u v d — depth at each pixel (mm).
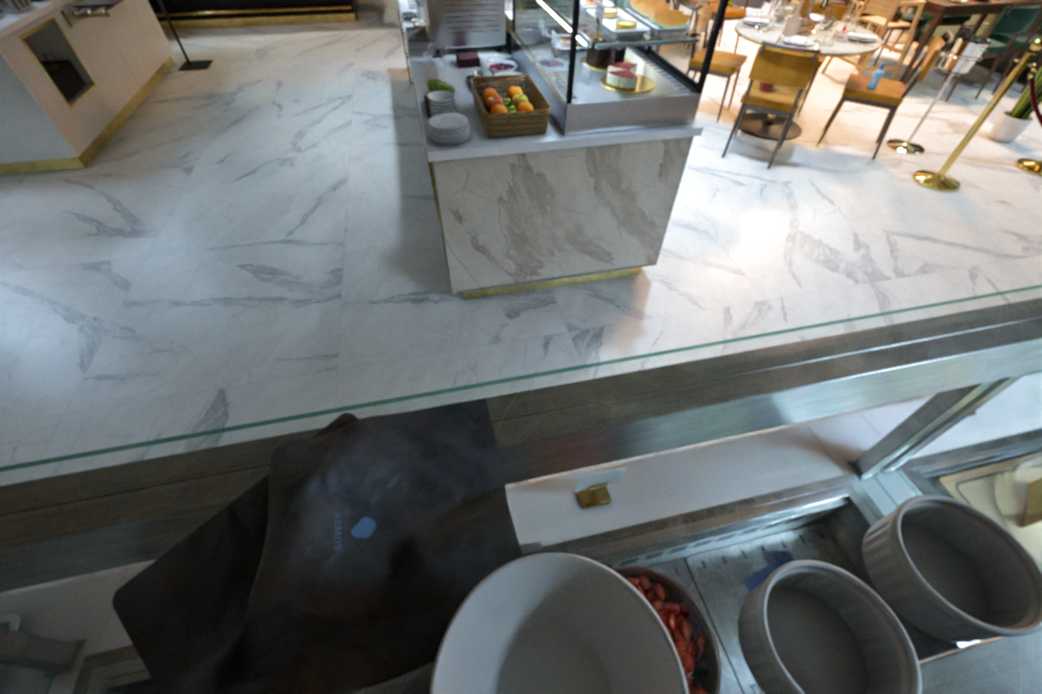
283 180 3445
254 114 4261
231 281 2655
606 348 2335
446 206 2058
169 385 2148
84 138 3546
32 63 3168
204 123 4115
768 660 275
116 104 3999
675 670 203
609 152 2043
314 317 2463
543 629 244
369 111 4337
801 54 3079
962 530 339
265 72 5027
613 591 229
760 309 2545
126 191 3314
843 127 4209
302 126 4095
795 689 257
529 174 2034
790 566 301
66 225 3018
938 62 5520
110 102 3923
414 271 2735
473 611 222
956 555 345
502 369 2235
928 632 312
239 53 5459
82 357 2257
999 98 3065
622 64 2033
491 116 1838
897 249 2939
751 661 294
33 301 2524
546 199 2149
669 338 2388
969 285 2704
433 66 2356
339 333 2386
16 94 3100
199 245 2886
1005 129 3949
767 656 272
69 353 2273
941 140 4045
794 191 3419
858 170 3652
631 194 2238
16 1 3171
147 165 3579
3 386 2133
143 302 2528
